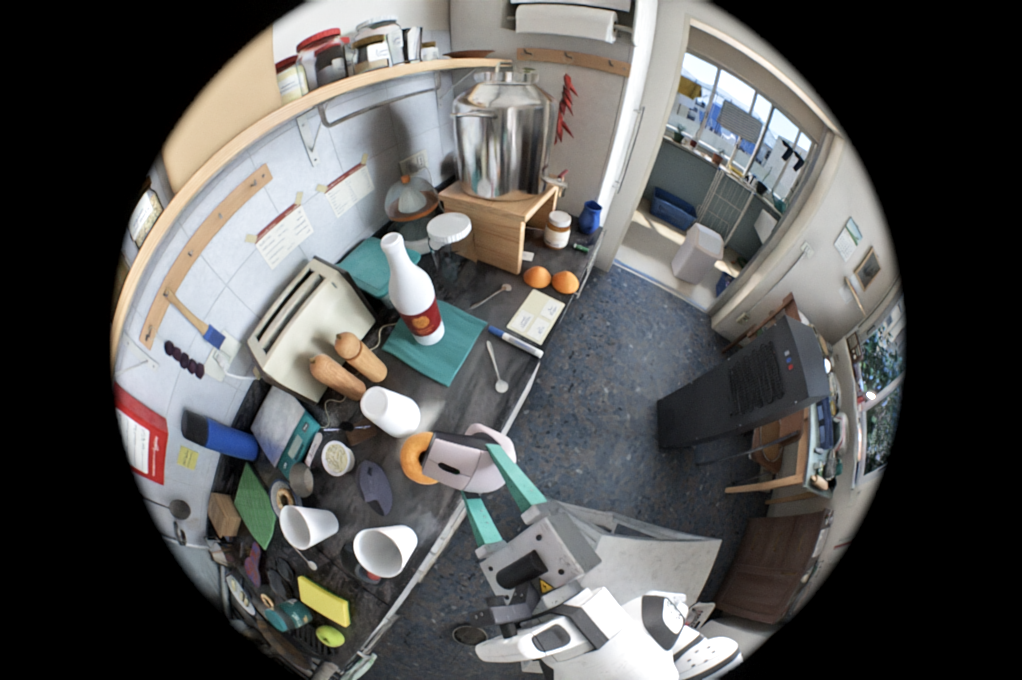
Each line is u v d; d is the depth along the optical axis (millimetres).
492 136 369
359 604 252
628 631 81
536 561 155
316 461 414
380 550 303
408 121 509
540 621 111
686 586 291
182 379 188
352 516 368
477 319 593
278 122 124
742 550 734
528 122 345
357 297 485
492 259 661
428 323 483
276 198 318
